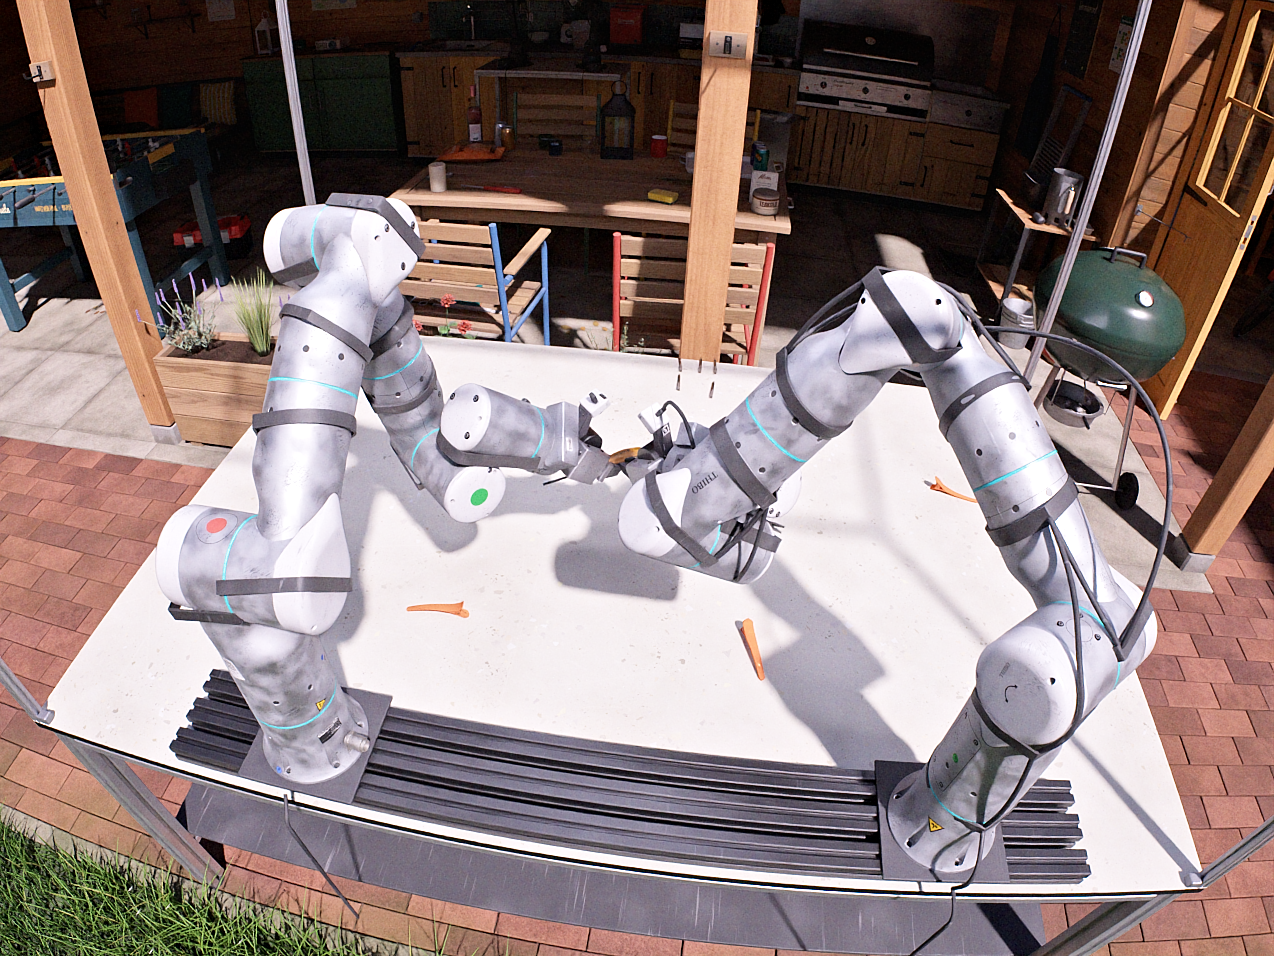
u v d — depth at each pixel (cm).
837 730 111.1
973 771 77.7
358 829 143.9
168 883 142.6
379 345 94.5
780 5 488.9
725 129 176.6
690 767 102.5
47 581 218.3
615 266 230.9
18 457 268.3
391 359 96.9
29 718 178.1
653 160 328.8
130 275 236.5
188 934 136.4
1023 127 439.6
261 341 248.6
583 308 371.4
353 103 541.0
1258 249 483.3
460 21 530.8
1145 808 98.1
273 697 84.9
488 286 288.8
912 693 116.4
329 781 96.2
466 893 135.3
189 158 323.9
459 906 153.9
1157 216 319.5
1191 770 178.7
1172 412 326.0
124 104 581.2
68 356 331.4
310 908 150.0
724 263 199.9
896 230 483.3
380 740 102.6
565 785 99.7
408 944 146.4
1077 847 94.2
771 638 125.1
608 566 136.8
